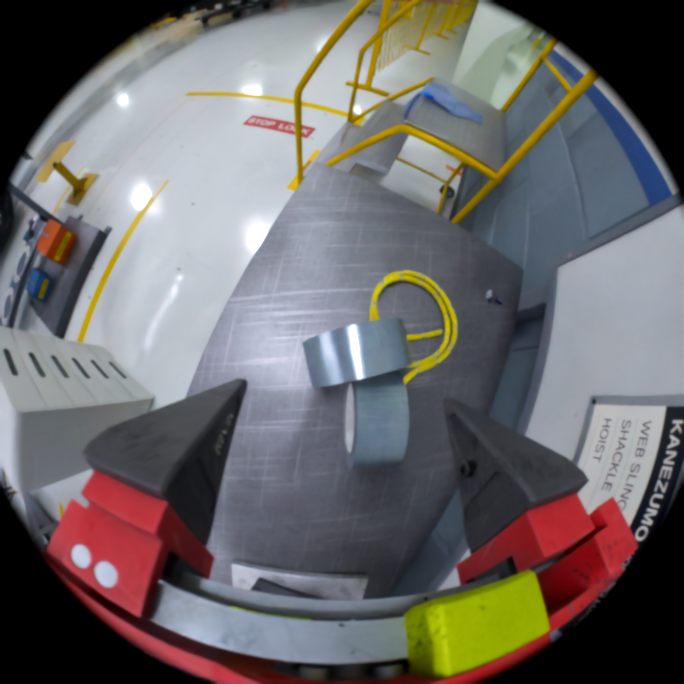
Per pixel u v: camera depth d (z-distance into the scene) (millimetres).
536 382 287
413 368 346
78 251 1033
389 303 353
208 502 57
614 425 141
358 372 226
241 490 301
